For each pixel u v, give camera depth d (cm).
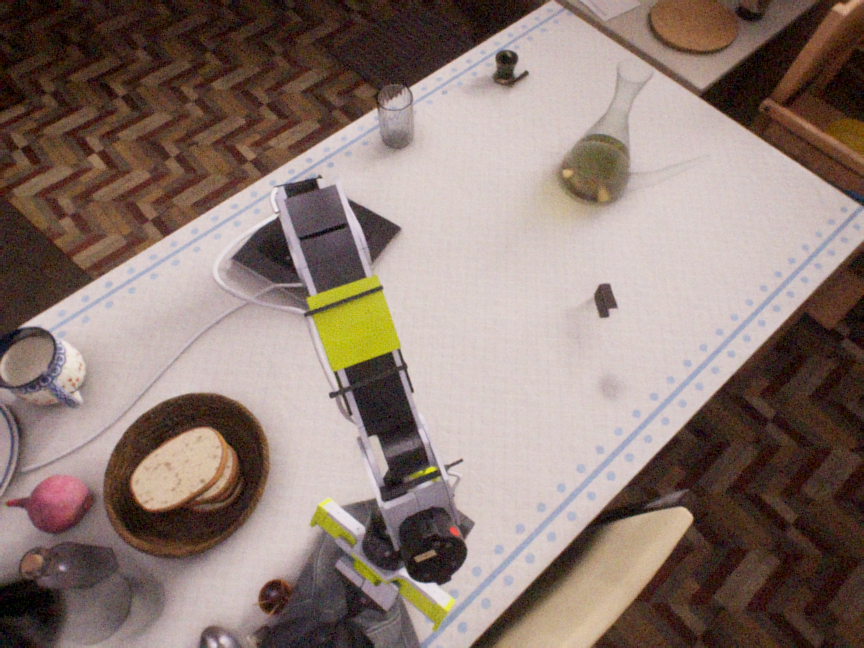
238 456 79.6
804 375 165.7
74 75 220.7
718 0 129.8
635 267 94.3
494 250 95.7
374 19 235.7
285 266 91.5
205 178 198.2
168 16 236.3
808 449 156.1
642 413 83.1
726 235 97.1
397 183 102.1
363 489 78.2
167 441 74.3
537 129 107.9
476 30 232.7
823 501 150.0
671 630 136.6
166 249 95.7
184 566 73.9
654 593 140.1
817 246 96.1
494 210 99.4
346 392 53.0
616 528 72.4
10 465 77.6
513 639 65.9
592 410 83.3
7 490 78.1
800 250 95.8
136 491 71.3
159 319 89.9
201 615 71.4
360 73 220.7
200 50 227.2
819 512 148.7
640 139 106.8
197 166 200.6
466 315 90.2
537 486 78.4
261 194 100.9
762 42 123.6
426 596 59.7
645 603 139.1
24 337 79.0
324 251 51.3
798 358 168.1
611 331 89.0
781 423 159.3
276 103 214.4
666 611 138.4
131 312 90.4
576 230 97.6
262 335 88.6
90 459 80.0
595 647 135.0
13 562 74.1
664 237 96.9
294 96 215.9
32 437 81.4
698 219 98.6
